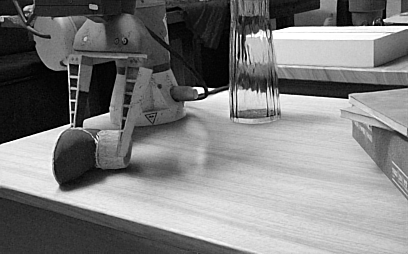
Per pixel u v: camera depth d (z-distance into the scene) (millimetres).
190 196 729
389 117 688
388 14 4379
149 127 1051
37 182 820
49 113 3900
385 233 600
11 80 3667
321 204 678
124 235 2457
